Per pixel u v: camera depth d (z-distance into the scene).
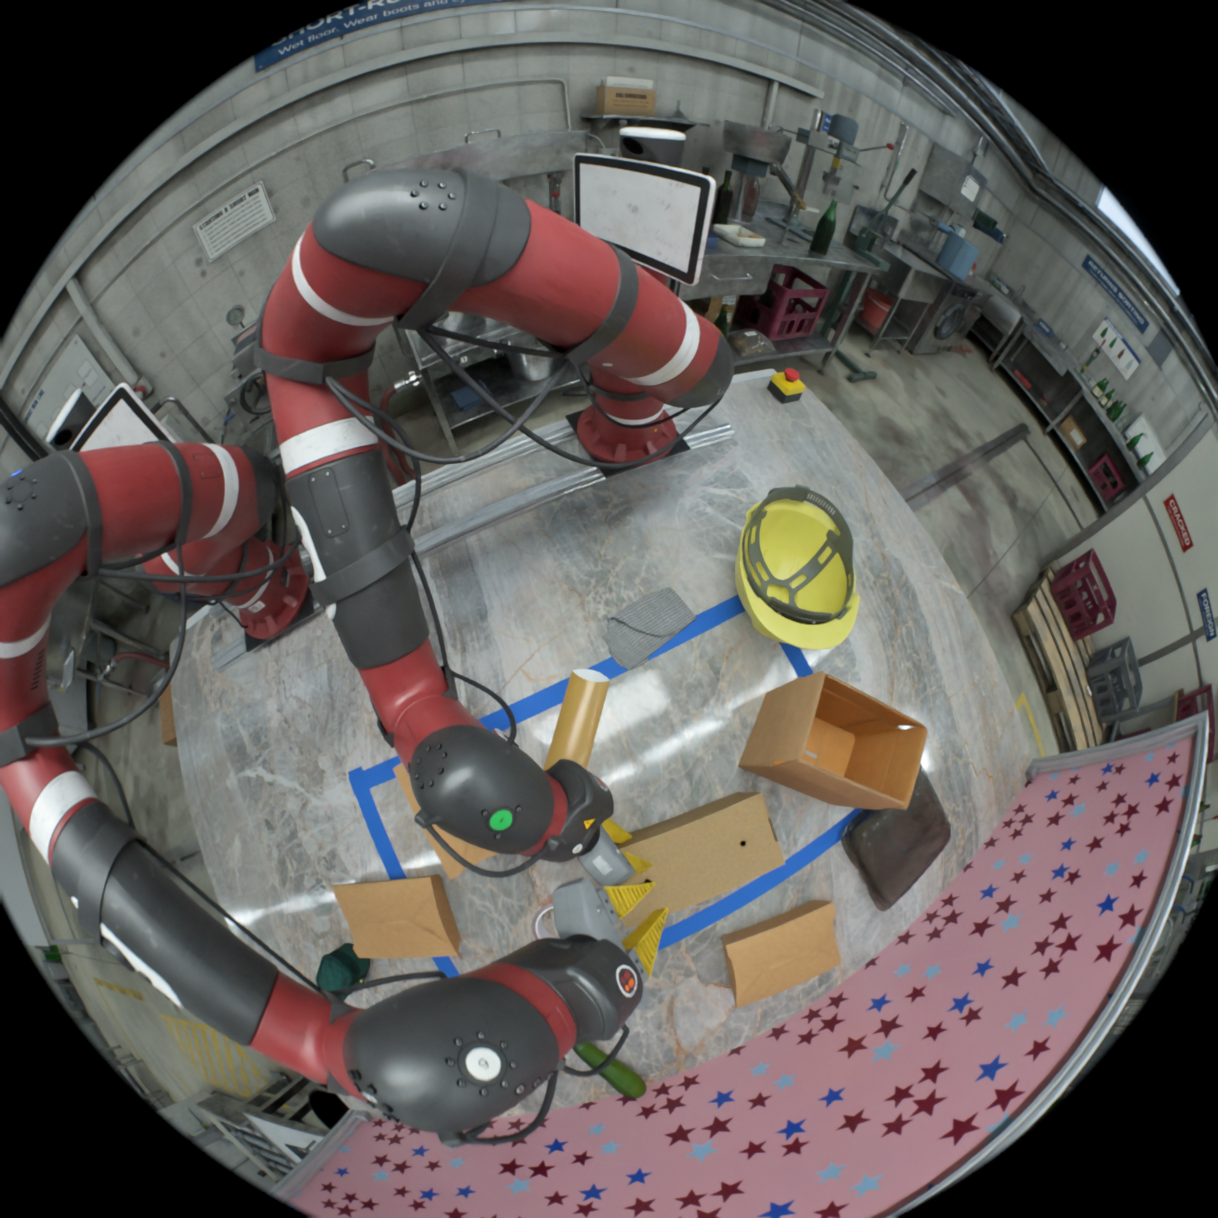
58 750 0.082
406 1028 0.111
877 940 0.506
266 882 0.516
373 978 0.475
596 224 0.417
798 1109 0.225
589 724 0.635
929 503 1.738
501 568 0.743
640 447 0.776
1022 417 2.292
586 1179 0.175
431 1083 0.087
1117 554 1.010
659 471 0.824
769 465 0.843
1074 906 0.196
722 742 0.646
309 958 0.470
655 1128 0.285
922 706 0.664
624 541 0.765
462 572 0.739
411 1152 0.209
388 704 0.357
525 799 0.294
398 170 0.107
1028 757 0.611
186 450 0.219
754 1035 0.451
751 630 0.712
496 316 0.212
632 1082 0.388
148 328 0.546
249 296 0.813
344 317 0.169
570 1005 0.174
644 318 0.271
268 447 1.051
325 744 0.623
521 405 1.842
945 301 1.713
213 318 0.769
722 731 0.652
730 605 0.727
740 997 0.441
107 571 0.128
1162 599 0.677
